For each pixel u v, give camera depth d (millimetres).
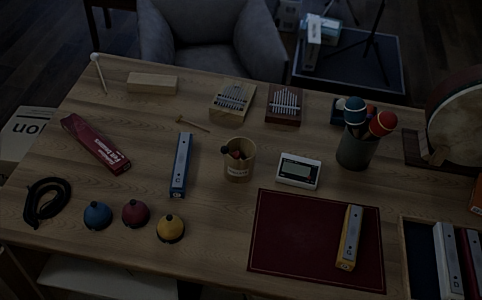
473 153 1386
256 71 2167
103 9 3140
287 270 1148
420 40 3485
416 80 3122
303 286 1125
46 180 1271
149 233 1195
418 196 1356
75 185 1283
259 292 1110
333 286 1132
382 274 1162
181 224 1176
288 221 1252
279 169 1338
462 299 1088
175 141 1433
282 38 3351
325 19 3274
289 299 1108
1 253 1495
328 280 1138
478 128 1306
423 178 1408
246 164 1264
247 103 1537
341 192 1343
